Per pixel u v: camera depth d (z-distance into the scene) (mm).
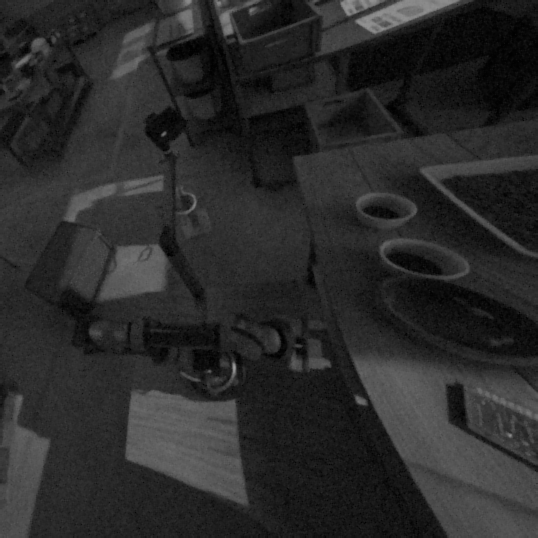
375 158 718
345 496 540
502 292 503
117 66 4341
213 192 2020
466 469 432
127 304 1855
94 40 5871
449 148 658
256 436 627
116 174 2758
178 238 1957
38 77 3297
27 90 3060
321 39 1003
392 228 596
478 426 440
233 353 726
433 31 1220
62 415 1573
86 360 1742
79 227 2122
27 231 2961
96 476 1287
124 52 4564
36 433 1576
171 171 758
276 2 1230
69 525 1237
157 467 686
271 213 1659
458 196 590
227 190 1959
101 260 2063
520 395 448
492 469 428
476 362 472
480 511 418
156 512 1113
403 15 948
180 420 724
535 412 435
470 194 586
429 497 431
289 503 561
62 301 1781
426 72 1653
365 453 553
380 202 627
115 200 2547
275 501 569
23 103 3024
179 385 785
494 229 528
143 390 831
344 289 588
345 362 907
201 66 1958
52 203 3028
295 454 586
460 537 414
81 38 6521
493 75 1458
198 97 2149
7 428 1632
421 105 1545
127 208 2409
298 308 734
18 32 6466
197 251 1812
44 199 3153
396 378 489
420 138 697
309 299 1267
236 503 590
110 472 1267
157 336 493
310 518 545
